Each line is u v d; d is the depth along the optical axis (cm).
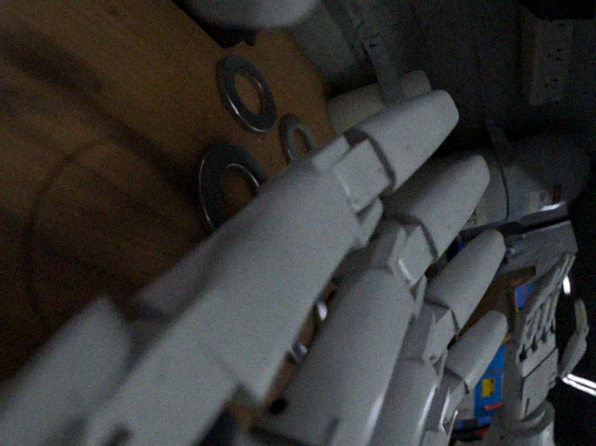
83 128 5.6
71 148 5.3
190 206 8.7
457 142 35.1
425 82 20.3
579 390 203.2
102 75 6.1
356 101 23.3
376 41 21.9
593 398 157.4
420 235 5.3
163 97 8.3
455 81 25.2
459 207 5.6
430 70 24.5
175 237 8.0
